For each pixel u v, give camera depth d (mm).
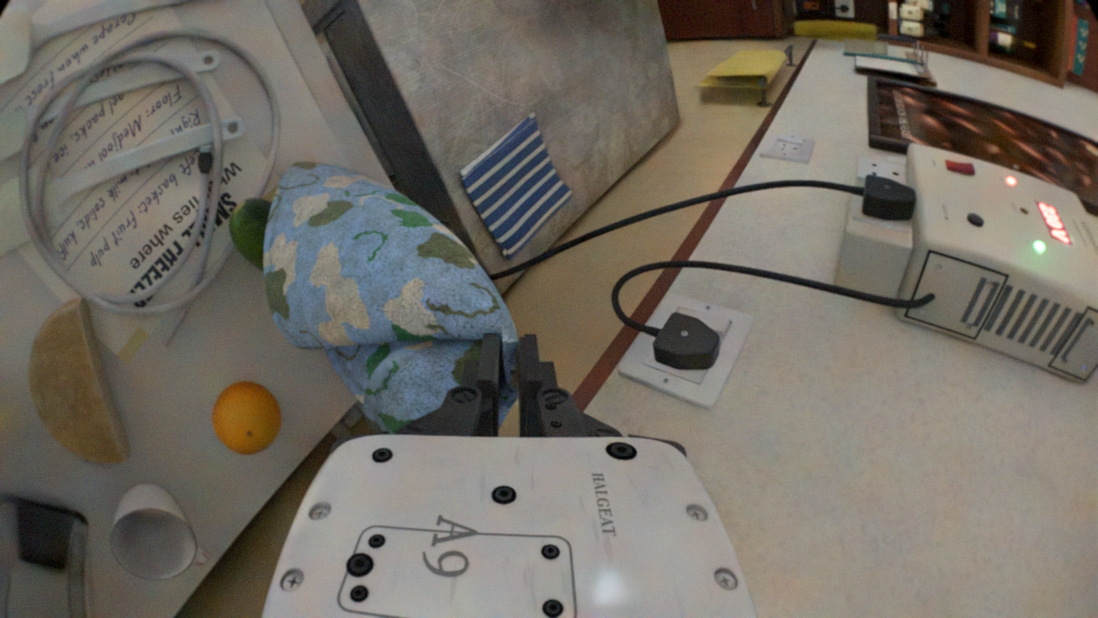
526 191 502
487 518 74
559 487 84
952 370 265
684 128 786
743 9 1255
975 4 680
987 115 518
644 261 512
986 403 228
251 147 261
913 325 315
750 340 378
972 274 231
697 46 1419
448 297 183
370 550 64
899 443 251
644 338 414
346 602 53
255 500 332
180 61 180
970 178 279
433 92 367
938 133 517
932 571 173
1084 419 152
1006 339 230
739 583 63
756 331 383
